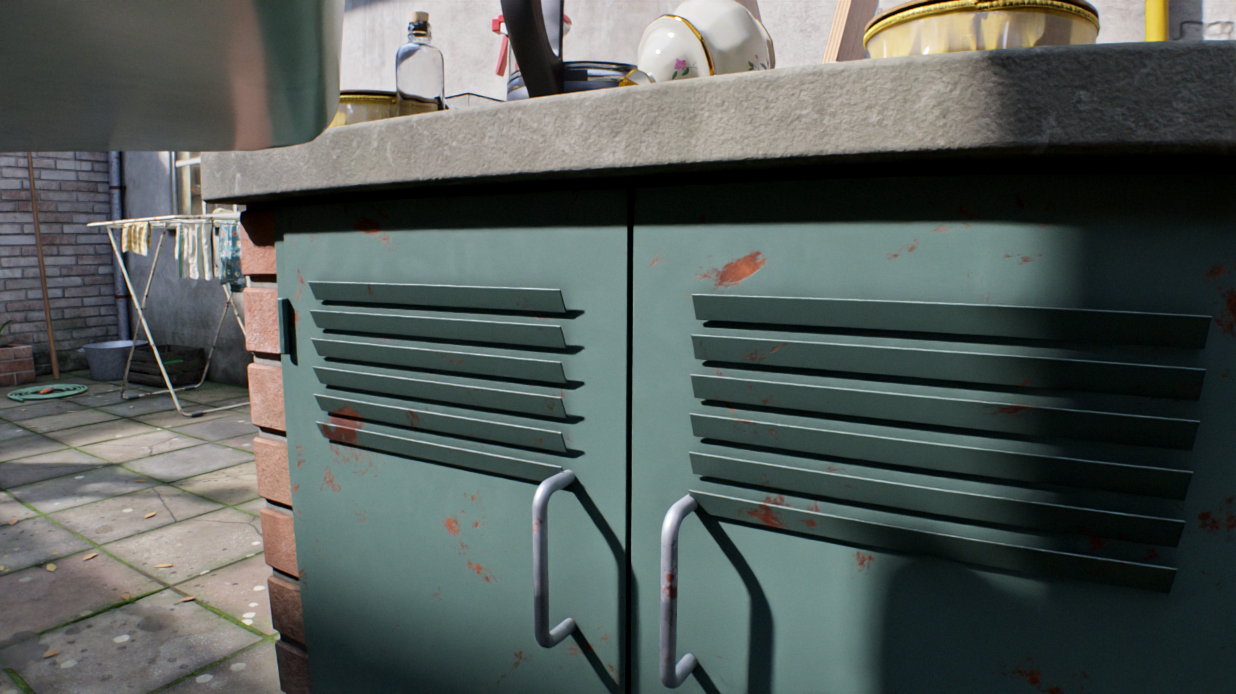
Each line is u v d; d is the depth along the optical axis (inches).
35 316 166.83
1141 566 12.37
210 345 164.31
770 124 14.30
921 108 12.89
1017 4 13.55
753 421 15.82
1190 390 11.84
